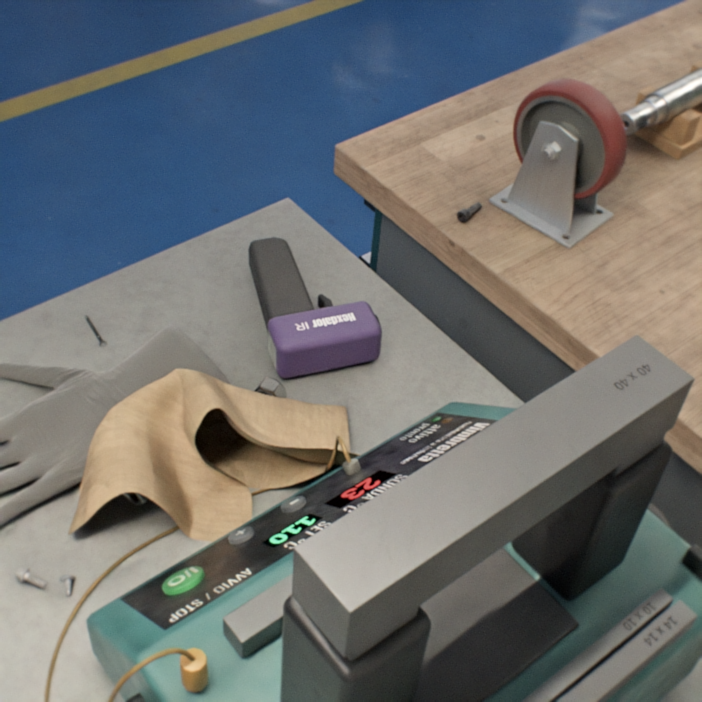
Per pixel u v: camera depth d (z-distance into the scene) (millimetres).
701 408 913
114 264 2330
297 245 1031
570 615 625
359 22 3150
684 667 686
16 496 784
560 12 3269
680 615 618
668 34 1376
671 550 667
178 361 865
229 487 807
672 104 1138
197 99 2808
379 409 888
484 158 1155
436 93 2900
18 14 3063
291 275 948
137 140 2662
